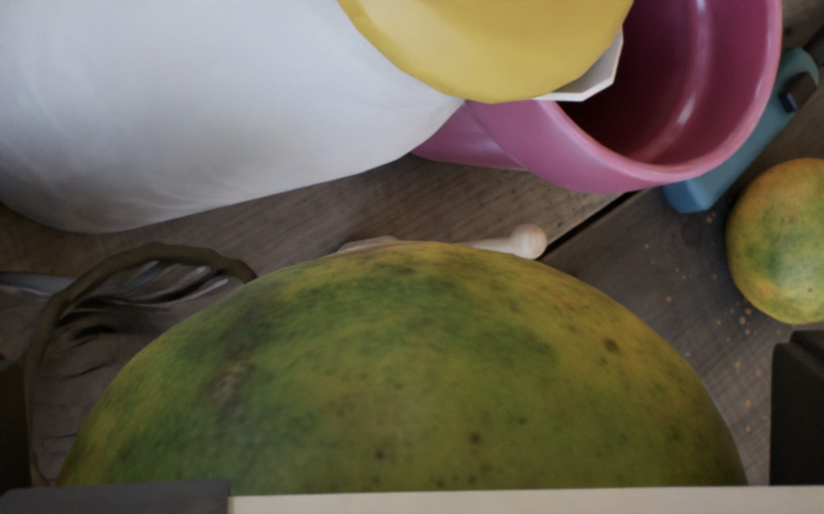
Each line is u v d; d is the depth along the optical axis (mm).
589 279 624
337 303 138
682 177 482
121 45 341
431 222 574
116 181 400
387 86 312
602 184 482
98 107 367
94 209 434
